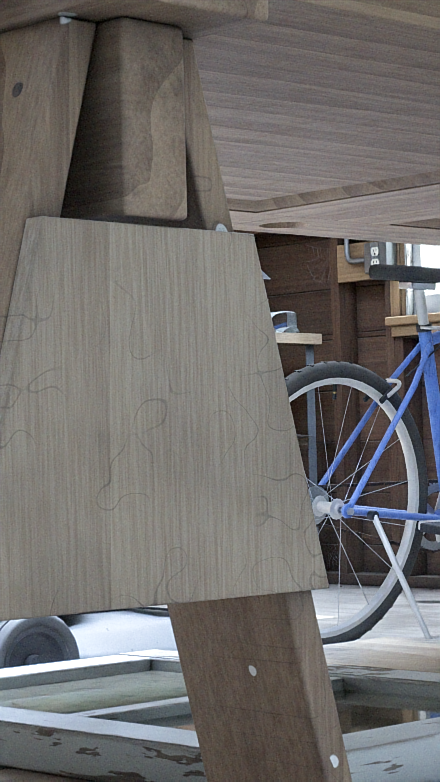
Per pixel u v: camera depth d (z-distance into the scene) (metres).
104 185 0.852
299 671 0.930
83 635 3.479
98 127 0.855
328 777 0.939
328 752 0.939
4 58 0.867
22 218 0.823
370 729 1.233
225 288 0.886
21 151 0.837
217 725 0.984
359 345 6.619
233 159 1.588
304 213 1.884
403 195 1.768
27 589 0.799
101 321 0.833
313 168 1.651
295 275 6.848
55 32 0.843
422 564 6.376
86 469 0.824
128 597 0.838
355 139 1.502
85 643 3.467
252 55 1.172
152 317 0.854
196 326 0.872
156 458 0.852
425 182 1.706
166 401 0.858
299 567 0.913
